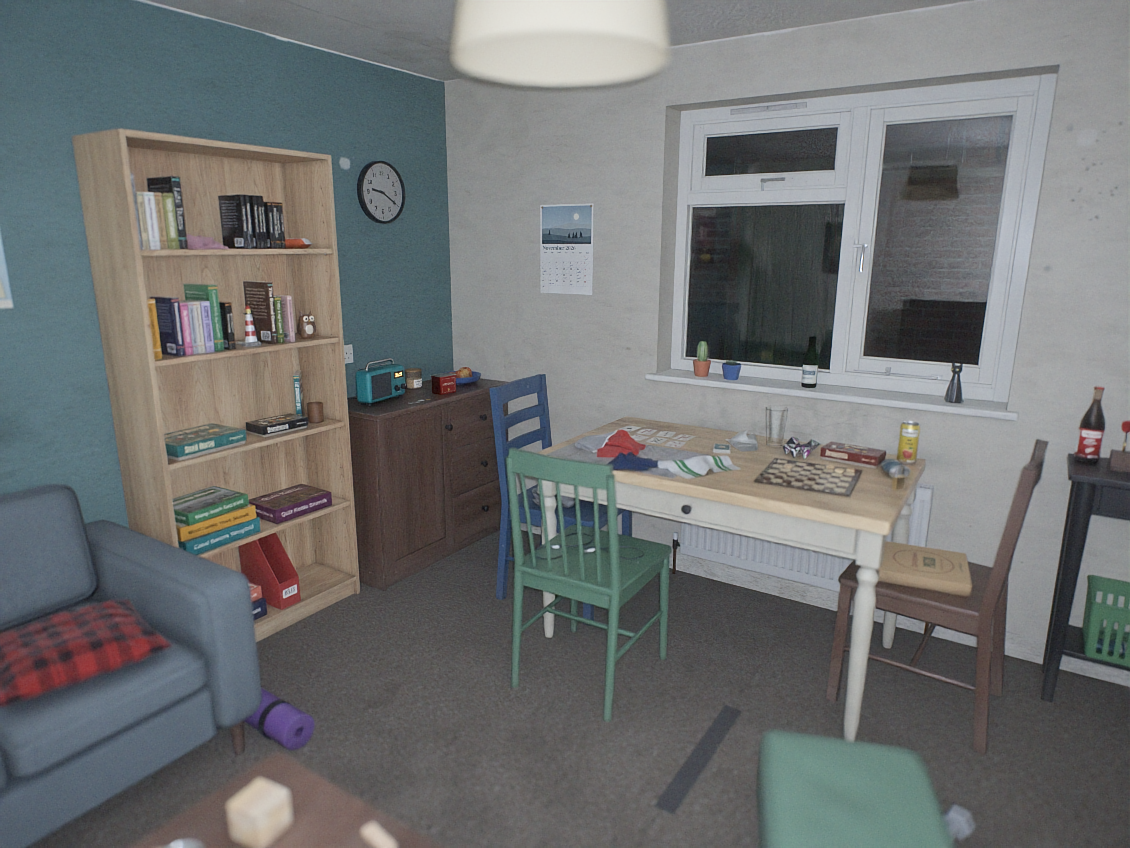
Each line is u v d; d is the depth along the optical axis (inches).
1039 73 98.86
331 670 106.16
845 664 108.03
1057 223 97.29
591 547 104.60
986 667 87.03
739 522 93.61
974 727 89.14
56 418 95.94
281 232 108.94
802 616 121.92
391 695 100.34
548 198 139.09
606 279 135.75
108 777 73.55
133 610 81.88
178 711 79.05
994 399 110.48
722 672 105.93
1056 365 100.45
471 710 97.16
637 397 137.10
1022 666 107.65
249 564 118.88
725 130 125.21
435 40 117.39
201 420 111.69
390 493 127.27
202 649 81.50
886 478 97.51
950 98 106.06
